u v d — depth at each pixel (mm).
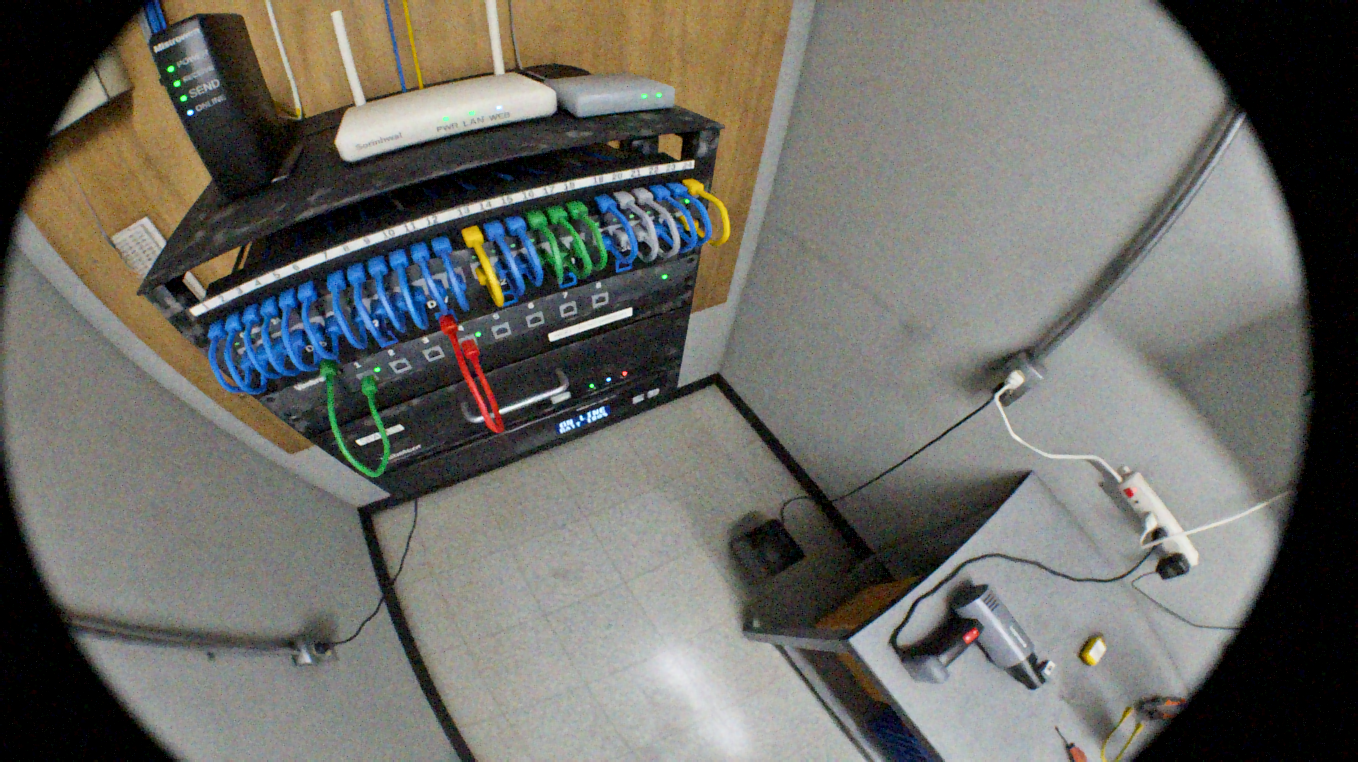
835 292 1058
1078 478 600
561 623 1246
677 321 555
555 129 317
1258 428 259
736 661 1175
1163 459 427
